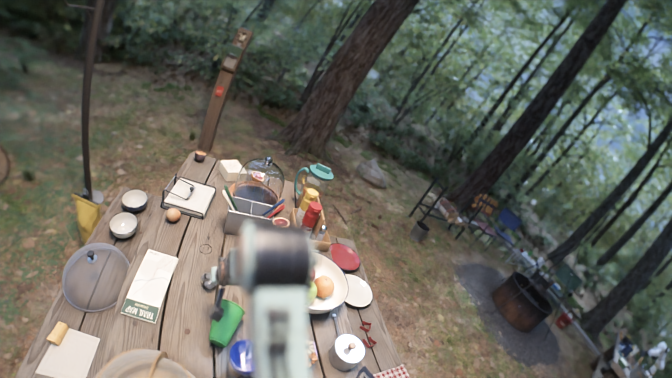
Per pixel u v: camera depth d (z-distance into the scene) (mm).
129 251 523
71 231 441
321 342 639
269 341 154
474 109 34073
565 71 4704
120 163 933
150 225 456
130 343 245
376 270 2298
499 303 3209
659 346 2460
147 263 388
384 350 1115
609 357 3317
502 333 2758
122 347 223
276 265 166
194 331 399
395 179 4950
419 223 3411
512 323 3049
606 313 4772
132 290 313
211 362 382
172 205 544
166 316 361
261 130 2941
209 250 585
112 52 1145
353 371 628
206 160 830
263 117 3306
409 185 5231
